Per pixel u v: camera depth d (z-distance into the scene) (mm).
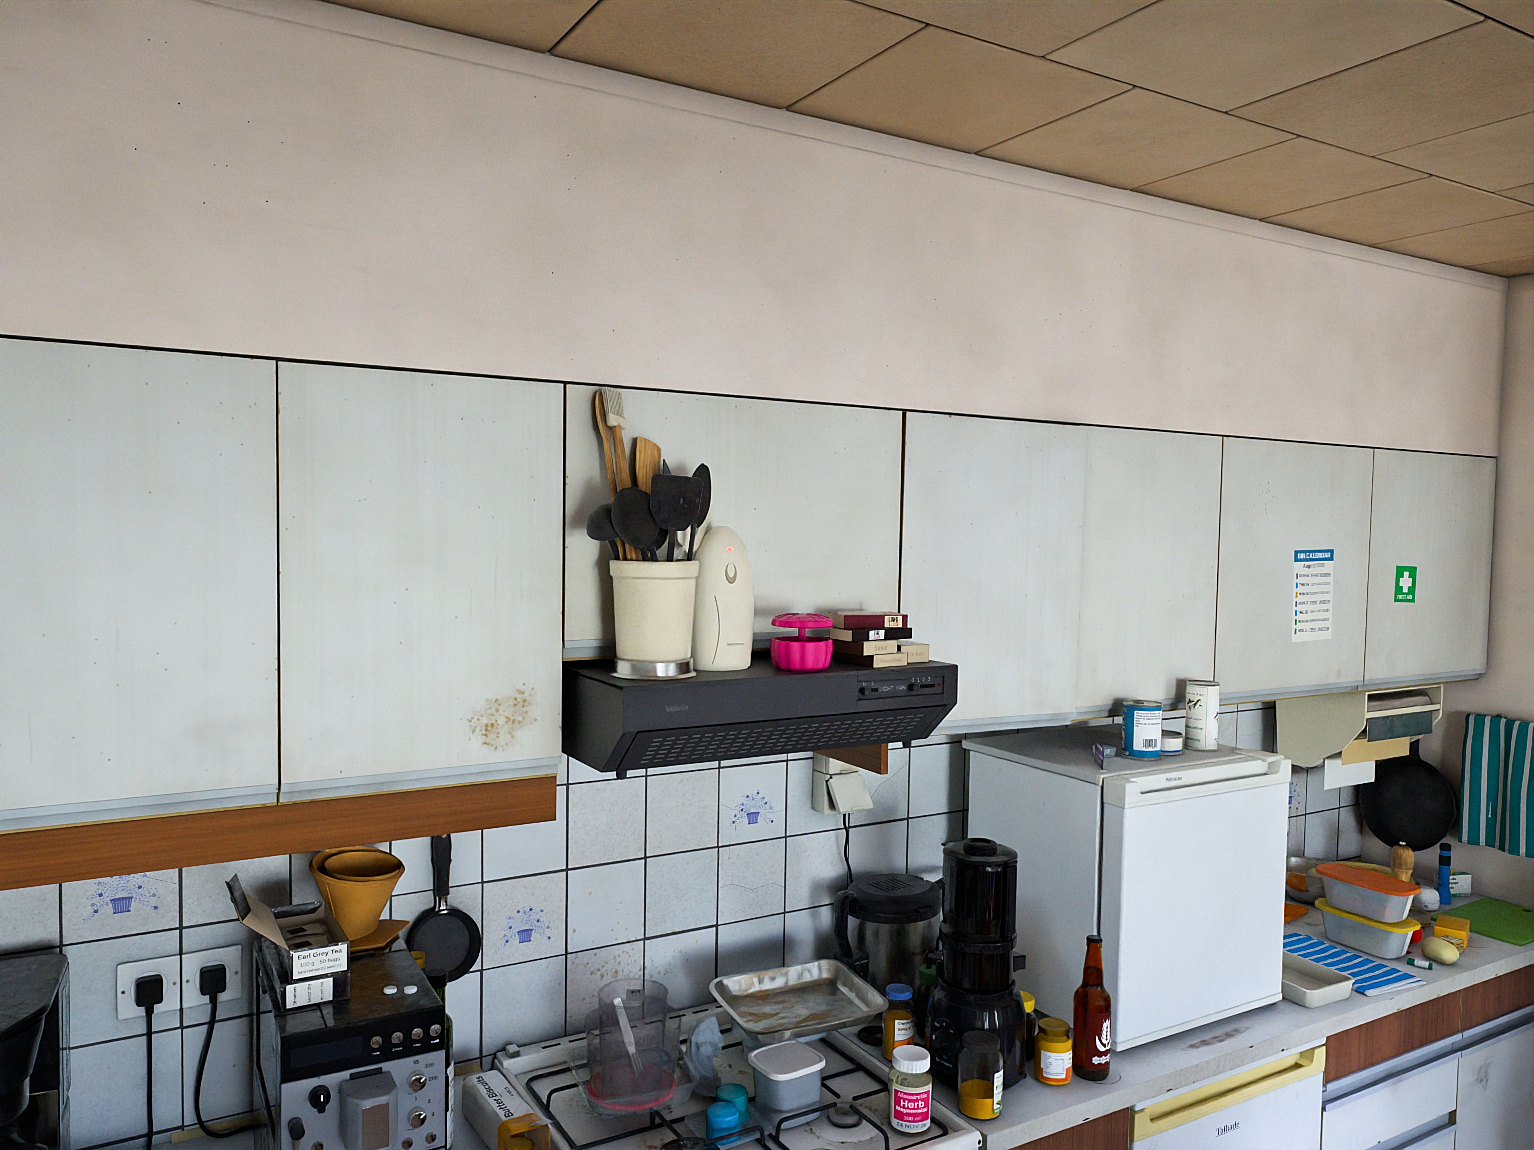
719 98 1767
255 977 1668
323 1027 1416
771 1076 1791
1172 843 2100
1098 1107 1922
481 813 1662
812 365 1886
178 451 1417
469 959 1930
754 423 1835
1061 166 2096
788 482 1874
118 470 1385
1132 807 2042
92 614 1379
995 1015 1911
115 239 1371
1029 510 2132
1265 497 2506
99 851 1416
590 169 1671
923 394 2007
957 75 1680
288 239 1468
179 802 1452
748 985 2040
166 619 1420
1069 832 2147
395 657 1565
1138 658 2325
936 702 1827
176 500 1418
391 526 1553
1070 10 1464
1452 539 2894
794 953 2317
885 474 1974
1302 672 2606
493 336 1611
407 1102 1466
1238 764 2223
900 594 2006
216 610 1448
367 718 1550
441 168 1562
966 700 2086
